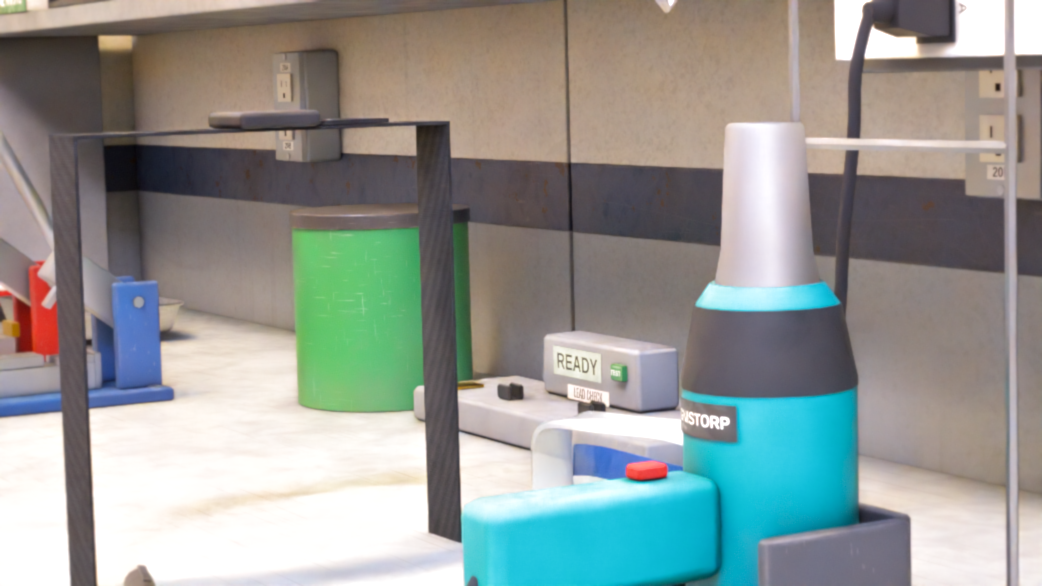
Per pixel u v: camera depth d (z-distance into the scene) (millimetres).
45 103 2733
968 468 1479
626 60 1814
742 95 1675
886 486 1451
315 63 2285
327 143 2298
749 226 977
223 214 2608
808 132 1606
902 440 1538
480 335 2069
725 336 971
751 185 975
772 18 1635
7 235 2721
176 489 1509
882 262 1543
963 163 1462
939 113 1479
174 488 1513
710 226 1725
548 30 1920
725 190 988
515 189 1991
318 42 2339
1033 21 1073
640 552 952
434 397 1324
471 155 2059
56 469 1601
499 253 2026
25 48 2716
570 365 1680
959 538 1287
